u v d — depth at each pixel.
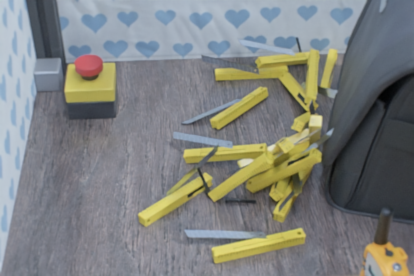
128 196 0.943
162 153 1.010
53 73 1.100
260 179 0.931
